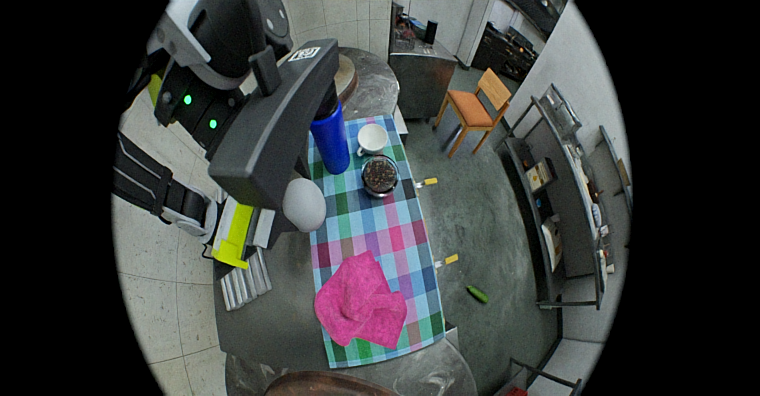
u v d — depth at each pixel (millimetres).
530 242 1169
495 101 950
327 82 90
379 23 645
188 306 184
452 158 1485
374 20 625
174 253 180
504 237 1205
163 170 83
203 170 339
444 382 219
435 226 1254
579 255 605
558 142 618
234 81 55
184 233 232
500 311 970
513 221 1259
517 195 1365
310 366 233
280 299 280
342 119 263
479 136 1625
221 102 61
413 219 342
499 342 863
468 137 1603
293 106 55
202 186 333
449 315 1010
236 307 239
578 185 465
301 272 303
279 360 229
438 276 1120
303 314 273
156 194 69
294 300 282
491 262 1134
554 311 823
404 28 1139
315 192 191
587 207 381
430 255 316
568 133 528
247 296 241
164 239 150
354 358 245
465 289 1073
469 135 1616
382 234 332
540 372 368
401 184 370
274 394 173
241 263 94
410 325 269
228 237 85
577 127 434
